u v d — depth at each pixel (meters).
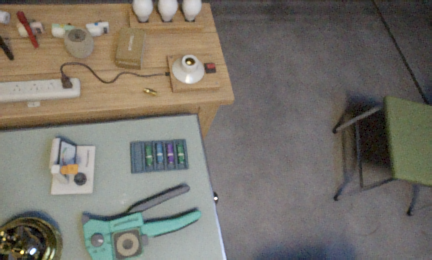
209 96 0.906
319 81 1.962
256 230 1.501
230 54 1.925
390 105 1.391
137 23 0.931
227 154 1.641
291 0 2.234
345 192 1.670
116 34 0.940
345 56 2.095
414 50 2.245
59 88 0.798
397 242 1.603
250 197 1.565
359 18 2.284
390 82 2.069
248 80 1.866
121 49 0.860
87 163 0.727
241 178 1.599
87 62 0.881
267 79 1.895
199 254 0.702
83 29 0.847
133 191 0.735
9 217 0.665
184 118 0.839
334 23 2.213
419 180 1.255
